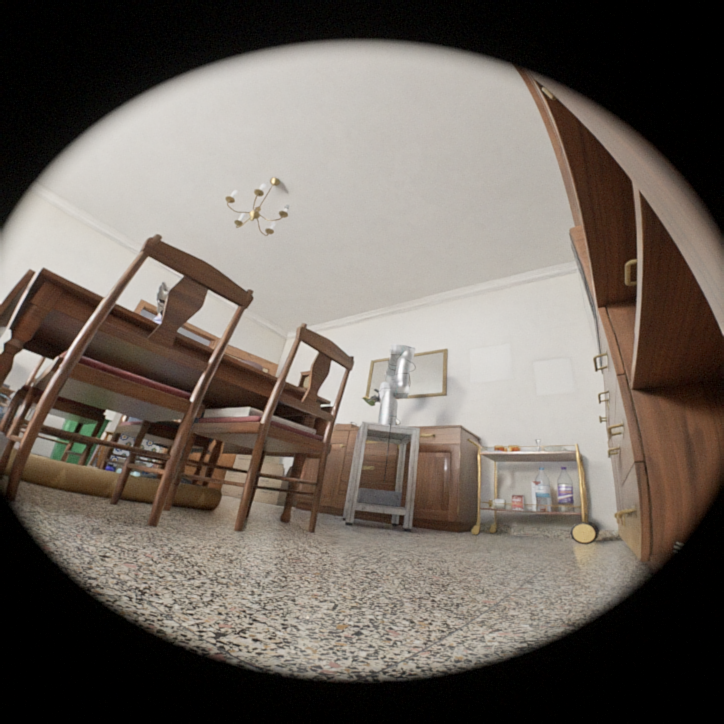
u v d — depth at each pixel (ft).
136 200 9.232
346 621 1.162
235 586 1.428
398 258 10.671
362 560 2.582
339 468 9.115
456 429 7.868
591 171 1.554
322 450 4.651
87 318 3.381
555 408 8.187
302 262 11.390
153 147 7.449
